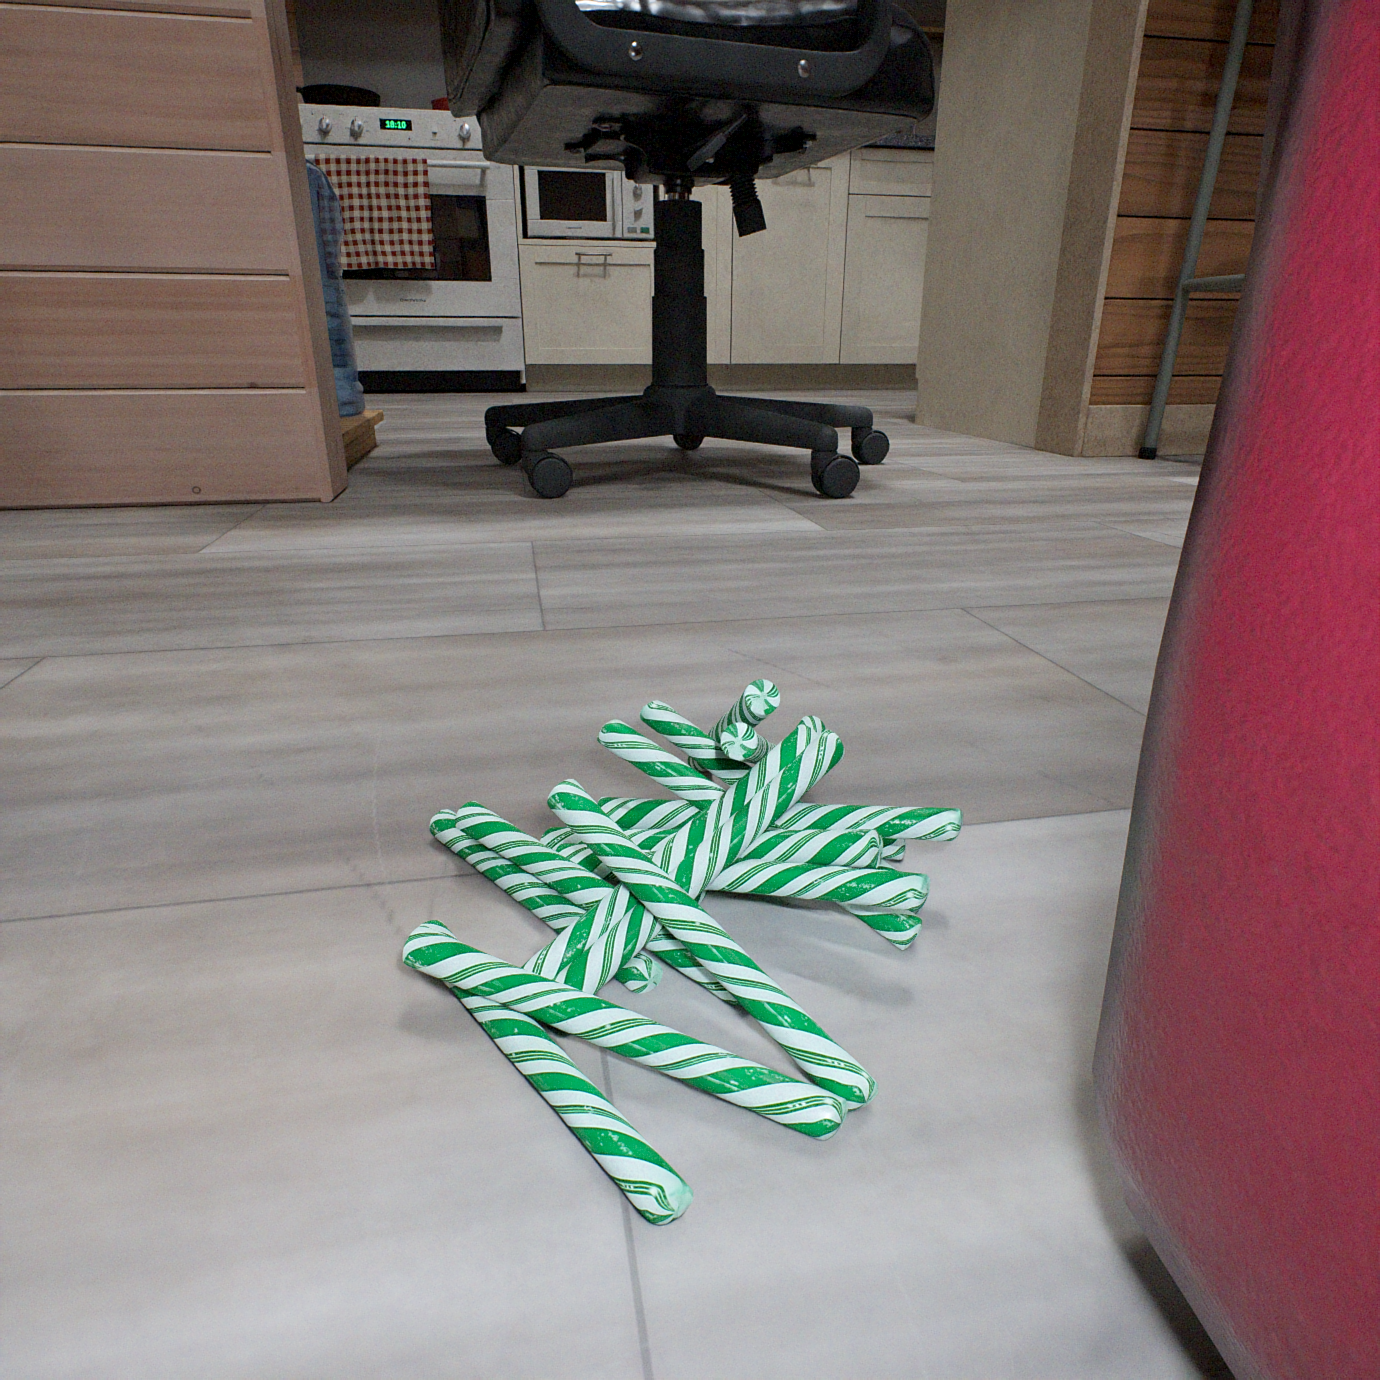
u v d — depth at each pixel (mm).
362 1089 241
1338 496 104
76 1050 254
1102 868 344
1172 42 1382
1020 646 595
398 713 484
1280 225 113
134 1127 229
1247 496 117
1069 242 1553
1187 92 1412
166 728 465
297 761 429
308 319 1045
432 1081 244
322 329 1123
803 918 313
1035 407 1711
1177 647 135
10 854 350
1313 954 114
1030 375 1720
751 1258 197
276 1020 265
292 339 1049
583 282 3427
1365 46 98
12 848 355
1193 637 130
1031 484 1278
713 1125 230
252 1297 189
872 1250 199
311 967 288
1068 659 571
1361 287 100
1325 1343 114
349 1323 184
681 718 358
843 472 1142
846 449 1689
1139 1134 149
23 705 493
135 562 811
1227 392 125
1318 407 106
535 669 550
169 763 426
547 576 768
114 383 1030
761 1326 183
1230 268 1524
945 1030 262
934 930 307
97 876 336
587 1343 180
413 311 3284
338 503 1109
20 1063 249
